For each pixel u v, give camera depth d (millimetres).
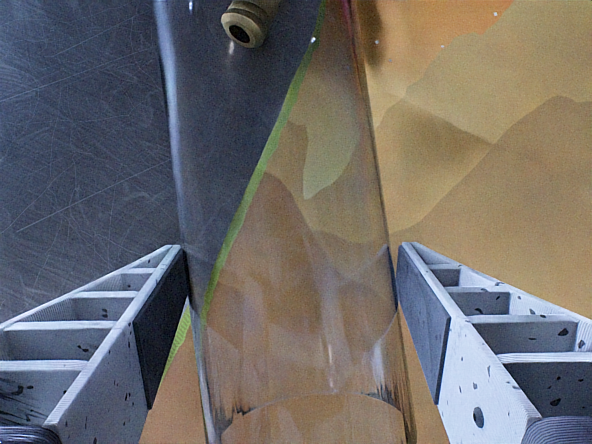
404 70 218
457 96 216
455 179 211
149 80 218
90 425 69
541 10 223
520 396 64
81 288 100
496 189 210
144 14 223
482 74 218
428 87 217
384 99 210
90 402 69
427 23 222
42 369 72
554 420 60
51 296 203
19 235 207
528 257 205
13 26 222
